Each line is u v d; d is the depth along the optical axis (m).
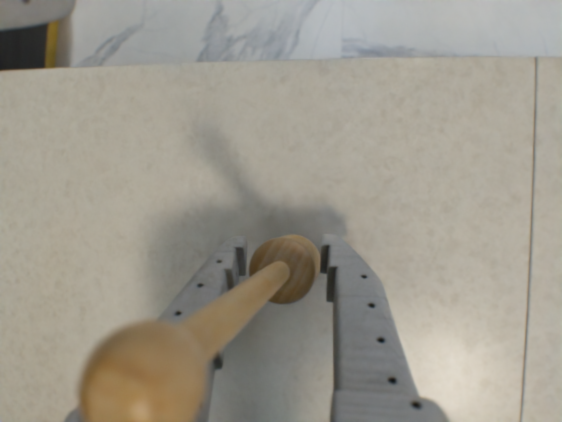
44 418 0.159
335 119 0.140
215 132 0.148
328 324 0.139
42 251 0.161
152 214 0.152
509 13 0.961
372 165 0.137
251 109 0.146
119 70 0.156
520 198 0.128
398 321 0.134
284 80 0.144
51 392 0.159
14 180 0.164
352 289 0.095
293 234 0.140
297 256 0.115
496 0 0.967
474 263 0.130
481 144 0.131
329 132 0.140
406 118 0.135
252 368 0.143
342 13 1.037
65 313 0.158
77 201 0.158
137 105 0.154
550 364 0.125
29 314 0.161
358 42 1.028
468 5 0.979
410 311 0.134
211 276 0.100
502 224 0.129
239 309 0.063
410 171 0.135
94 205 0.157
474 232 0.131
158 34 1.134
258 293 0.075
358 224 0.138
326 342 0.139
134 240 0.153
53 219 0.160
